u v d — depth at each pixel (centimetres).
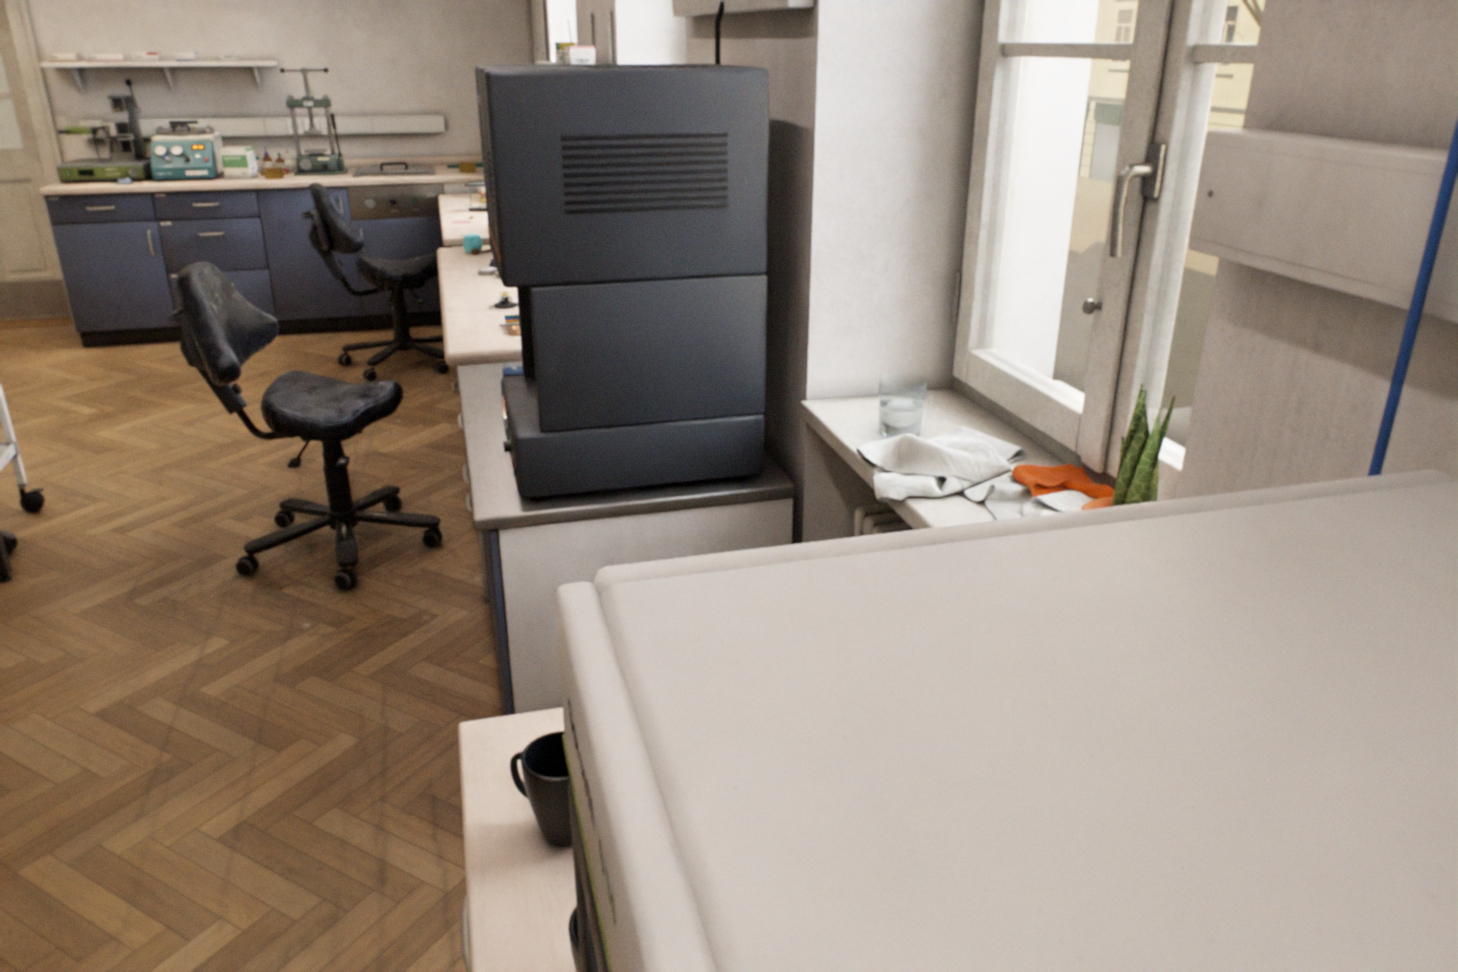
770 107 217.2
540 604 213.7
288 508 377.7
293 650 308.8
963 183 204.3
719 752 40.2
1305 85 84.6
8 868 227.7
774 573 53.6
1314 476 87.6
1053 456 183.9
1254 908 33.0
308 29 632.1
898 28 190.2
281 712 280.5
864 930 32.2
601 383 202.6
